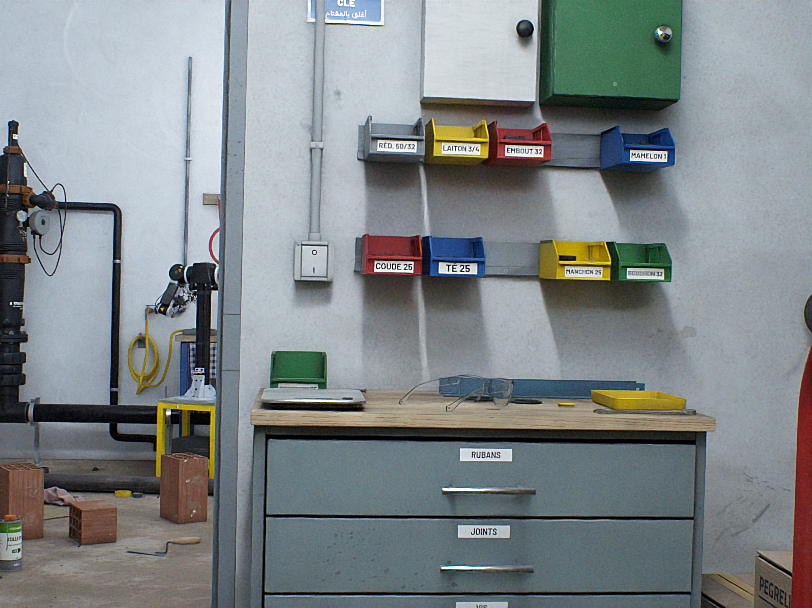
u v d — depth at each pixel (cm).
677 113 233.4
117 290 716.2
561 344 232.0
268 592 184.0
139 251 725.1
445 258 211.1
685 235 234.0
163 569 445.6
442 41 221.2
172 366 728.4
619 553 189.2
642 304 233.4
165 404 637.7
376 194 227.8
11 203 671.0
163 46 724.0
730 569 236.3
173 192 726.4
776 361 236.4
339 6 226.0
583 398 219.0
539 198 231.0
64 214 720.2
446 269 211.9
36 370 720.4
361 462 184.8
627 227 232.8
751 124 234.9
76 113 719.7
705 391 235.0
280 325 226.5
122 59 721.8
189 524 532.5
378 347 228.4
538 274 229.8
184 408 634.1
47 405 681.6
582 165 230.3
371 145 210.1
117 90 721.8
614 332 233.0
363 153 226.0
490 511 187.0
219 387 230.1
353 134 227.1
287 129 225.9
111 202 722.8
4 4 714.1
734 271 235.1
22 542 484.9
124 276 724.5
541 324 231.5
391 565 185.6
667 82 219.5
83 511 482.8
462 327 230.0
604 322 232.7
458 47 221.5
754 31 234.6
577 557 188.5
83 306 722.4
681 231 233.9
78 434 723.6
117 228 715.2
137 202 724.4
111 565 449.5
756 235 235.4
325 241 227.0
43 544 482.4
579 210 231.8
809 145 236.2
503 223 230.4
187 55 725.6
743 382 235.8
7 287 672.8
